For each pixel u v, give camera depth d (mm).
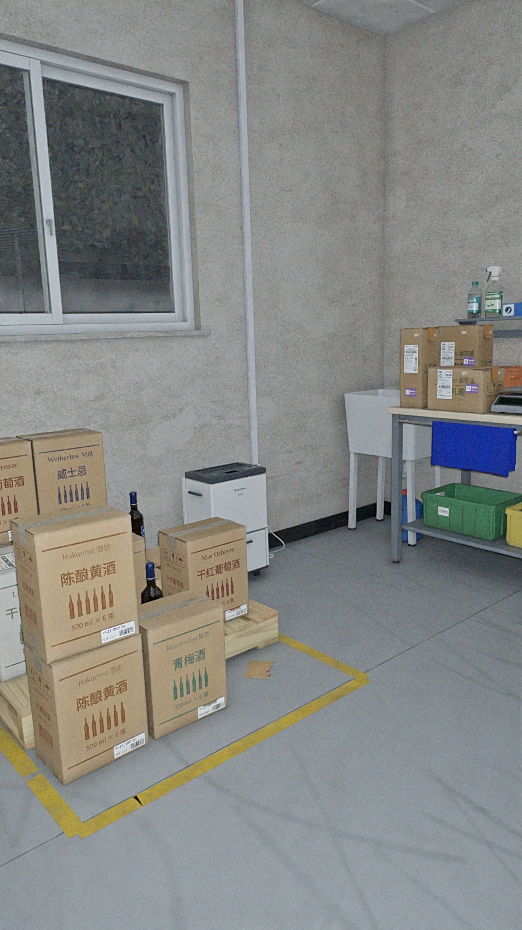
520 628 2578
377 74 3714
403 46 3638
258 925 1323
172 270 3123
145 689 1938
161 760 1849
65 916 1359
